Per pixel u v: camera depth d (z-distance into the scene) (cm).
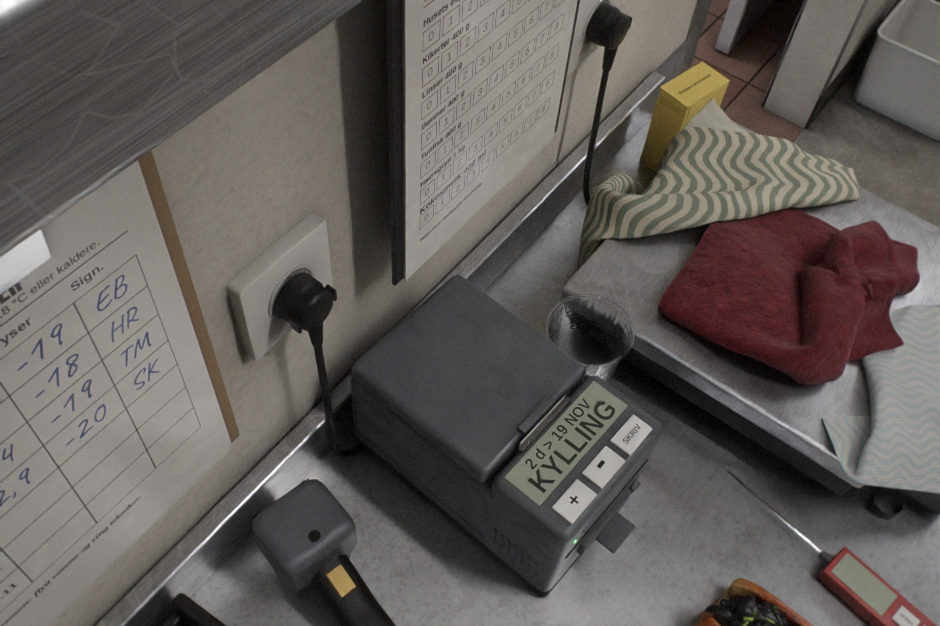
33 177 8.5
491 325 79.1
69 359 45.9
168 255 47.9
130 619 71.2
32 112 8.1
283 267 63.3
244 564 80.1
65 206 9.1
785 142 102.9
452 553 81.6
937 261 94.1
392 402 74.7
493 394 75.3
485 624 78.3
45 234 40.2
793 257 91.9
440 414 73.9
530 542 73.3
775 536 84.2
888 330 87.3
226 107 51.5
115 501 56.6
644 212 91.8
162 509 62.0
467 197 76.0
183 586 75.9
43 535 52.3
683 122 101.8
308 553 72.1
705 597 80.6
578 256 101.6
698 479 87.0
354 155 65.5
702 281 88.1
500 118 72.9
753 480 87.3
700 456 88.4
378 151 68.0
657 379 91.3
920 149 244.9
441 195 71.6
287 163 59.3
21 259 39.2
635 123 110.3
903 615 78.6
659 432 74.8
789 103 244.9
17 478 47.6
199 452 62.0
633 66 104.9
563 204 104.3
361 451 86.8
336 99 59.9
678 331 87.4
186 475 62.2
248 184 57.0
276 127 56.3
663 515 84.8
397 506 83.9
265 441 78.7
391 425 77.9
